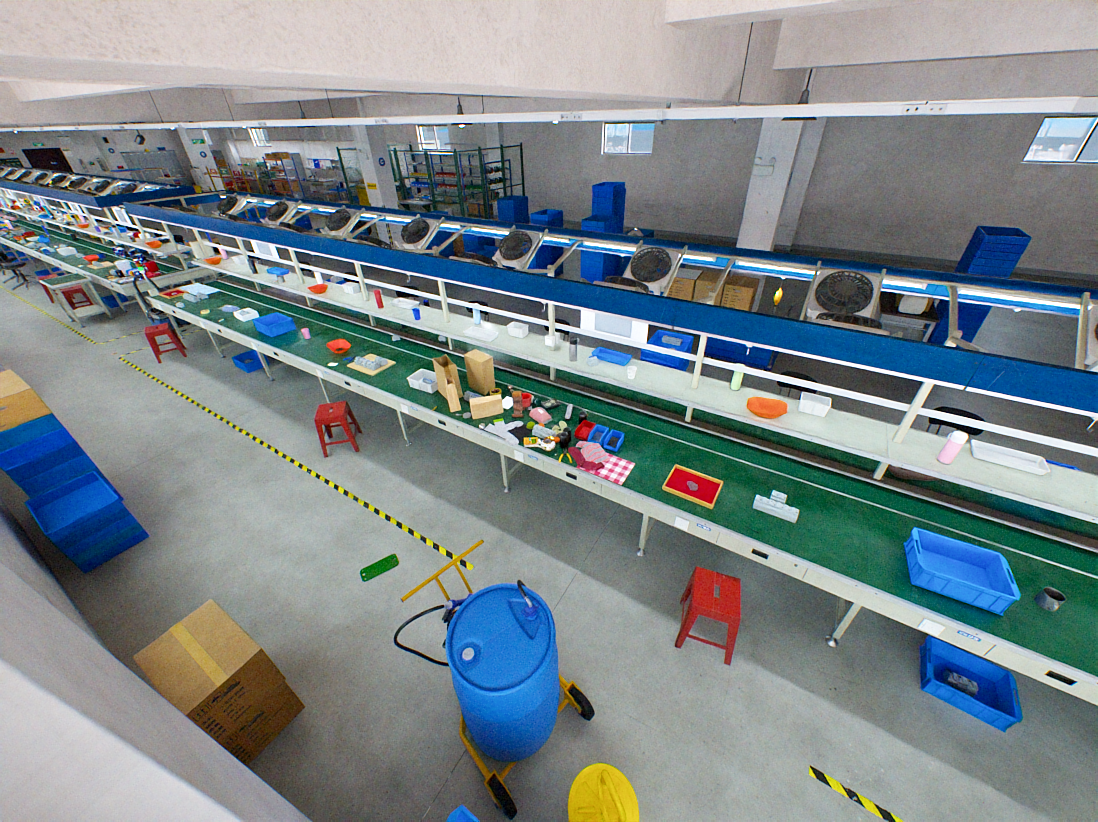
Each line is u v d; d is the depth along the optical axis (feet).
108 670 2.843
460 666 6.059
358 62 2.427
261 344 16.301
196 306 19.669
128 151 71.850
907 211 30.363
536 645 6.251
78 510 10.916
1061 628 6.810
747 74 9.697
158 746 2.467
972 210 28.633
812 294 9.298
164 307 20.466
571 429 11.390
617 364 12.051
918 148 28.569
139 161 72.259
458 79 3.038
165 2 1.727
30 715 1.730
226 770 3.600
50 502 11.167
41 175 33.421
